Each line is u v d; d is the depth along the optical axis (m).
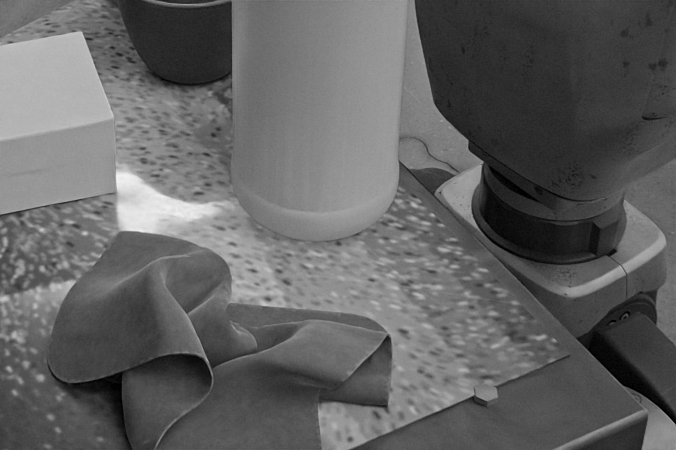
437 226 0.785
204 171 0.825
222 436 0.677
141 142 0.847
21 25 0.940
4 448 0.677
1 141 0.772
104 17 0.948
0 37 0.931
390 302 0.743
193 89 0.885
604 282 0.947
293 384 0.685
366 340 0.693
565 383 0.702
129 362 0.684
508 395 0.696
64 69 0.818
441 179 1.103
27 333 0.732
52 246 0.781
